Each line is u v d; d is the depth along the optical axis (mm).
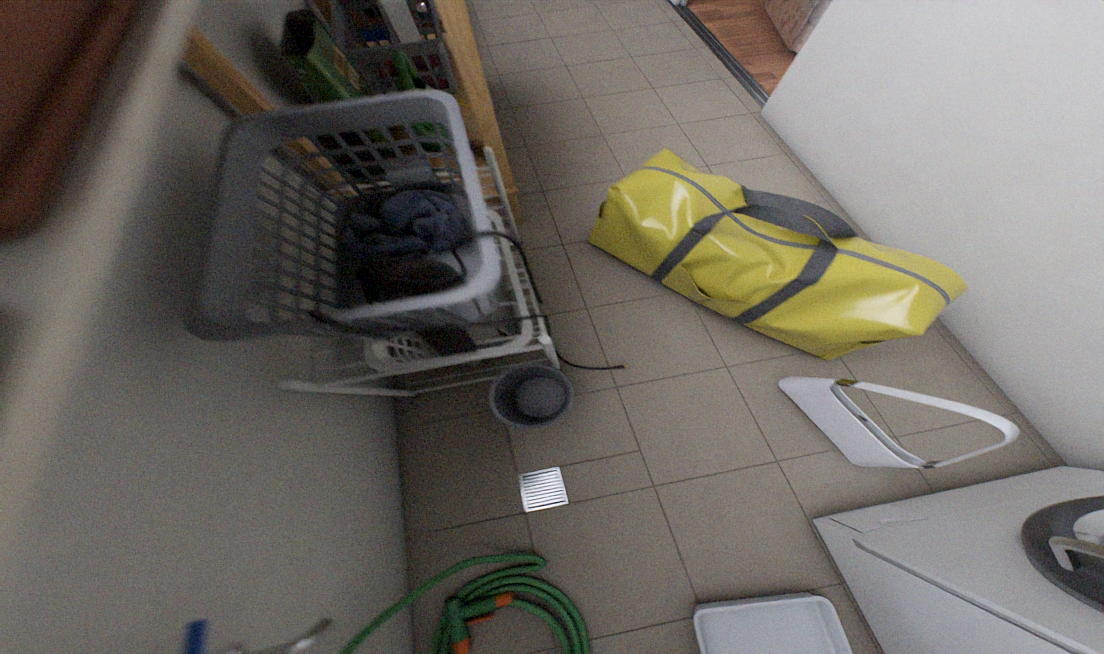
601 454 836
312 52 735
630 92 1447
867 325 687
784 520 766
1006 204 766
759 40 1589
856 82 989
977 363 907
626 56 1562
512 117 1397
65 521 295
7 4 208
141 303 402
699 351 943
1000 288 819
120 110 234
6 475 141
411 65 942
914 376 897
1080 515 521
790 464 815
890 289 668
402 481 822
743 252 744
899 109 908
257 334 358
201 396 436
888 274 660
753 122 1344
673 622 695
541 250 1105
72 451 312
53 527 288
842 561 693
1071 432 776
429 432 869
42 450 152
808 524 761
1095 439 743
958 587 468
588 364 935
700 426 858
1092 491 647
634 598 713
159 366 400
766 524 764
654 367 927
